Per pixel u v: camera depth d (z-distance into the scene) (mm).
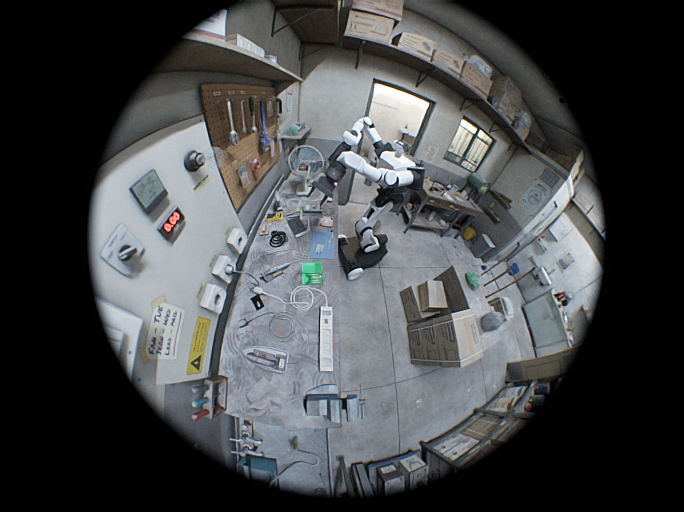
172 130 139
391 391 932
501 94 670
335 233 1002
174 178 193
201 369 219
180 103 155
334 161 592
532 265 1772
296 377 436
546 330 884
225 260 417
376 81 1126
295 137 1078
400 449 465
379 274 1819
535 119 775
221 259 414
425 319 1486
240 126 483
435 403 805
